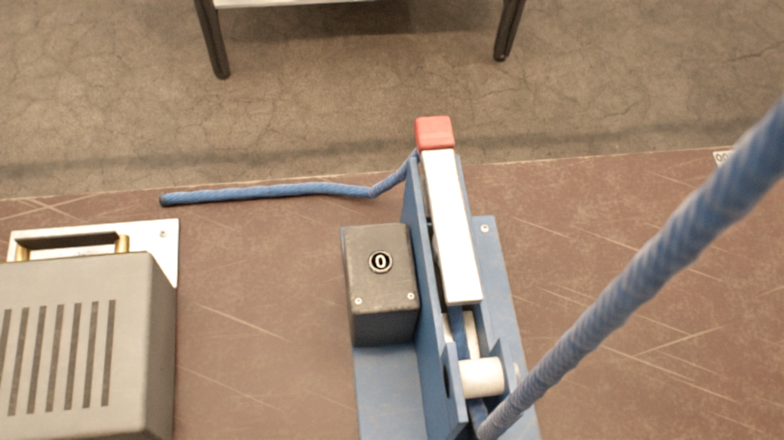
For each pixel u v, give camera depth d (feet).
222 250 2.017
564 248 2.078
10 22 6.185
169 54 6.107
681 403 1.874
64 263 1.674
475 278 1.470
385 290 1.656
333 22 6.385
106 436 1.506
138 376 1.555
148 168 5.546
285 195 2.099
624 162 2.237
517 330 1.927
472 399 1.427
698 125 6.041
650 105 6.118
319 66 6.131
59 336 1.588
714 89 6.243
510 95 6.089
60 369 1.554
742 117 6.108
